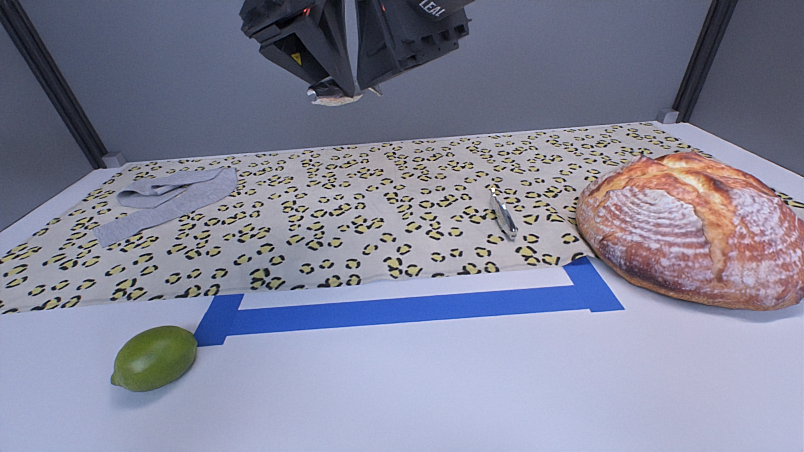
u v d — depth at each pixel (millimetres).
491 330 379
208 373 357
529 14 700
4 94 630
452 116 809
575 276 437
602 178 476
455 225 540
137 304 443
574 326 377
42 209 663
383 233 527
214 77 733
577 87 788
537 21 708
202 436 307
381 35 279
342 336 385
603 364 339
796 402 300
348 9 677
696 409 301
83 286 476
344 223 563
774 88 630
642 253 391
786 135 617
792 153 610
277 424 311
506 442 289
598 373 332
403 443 293
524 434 293
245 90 751
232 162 788
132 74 721
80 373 366
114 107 755
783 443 276
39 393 350
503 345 363
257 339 388
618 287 419
